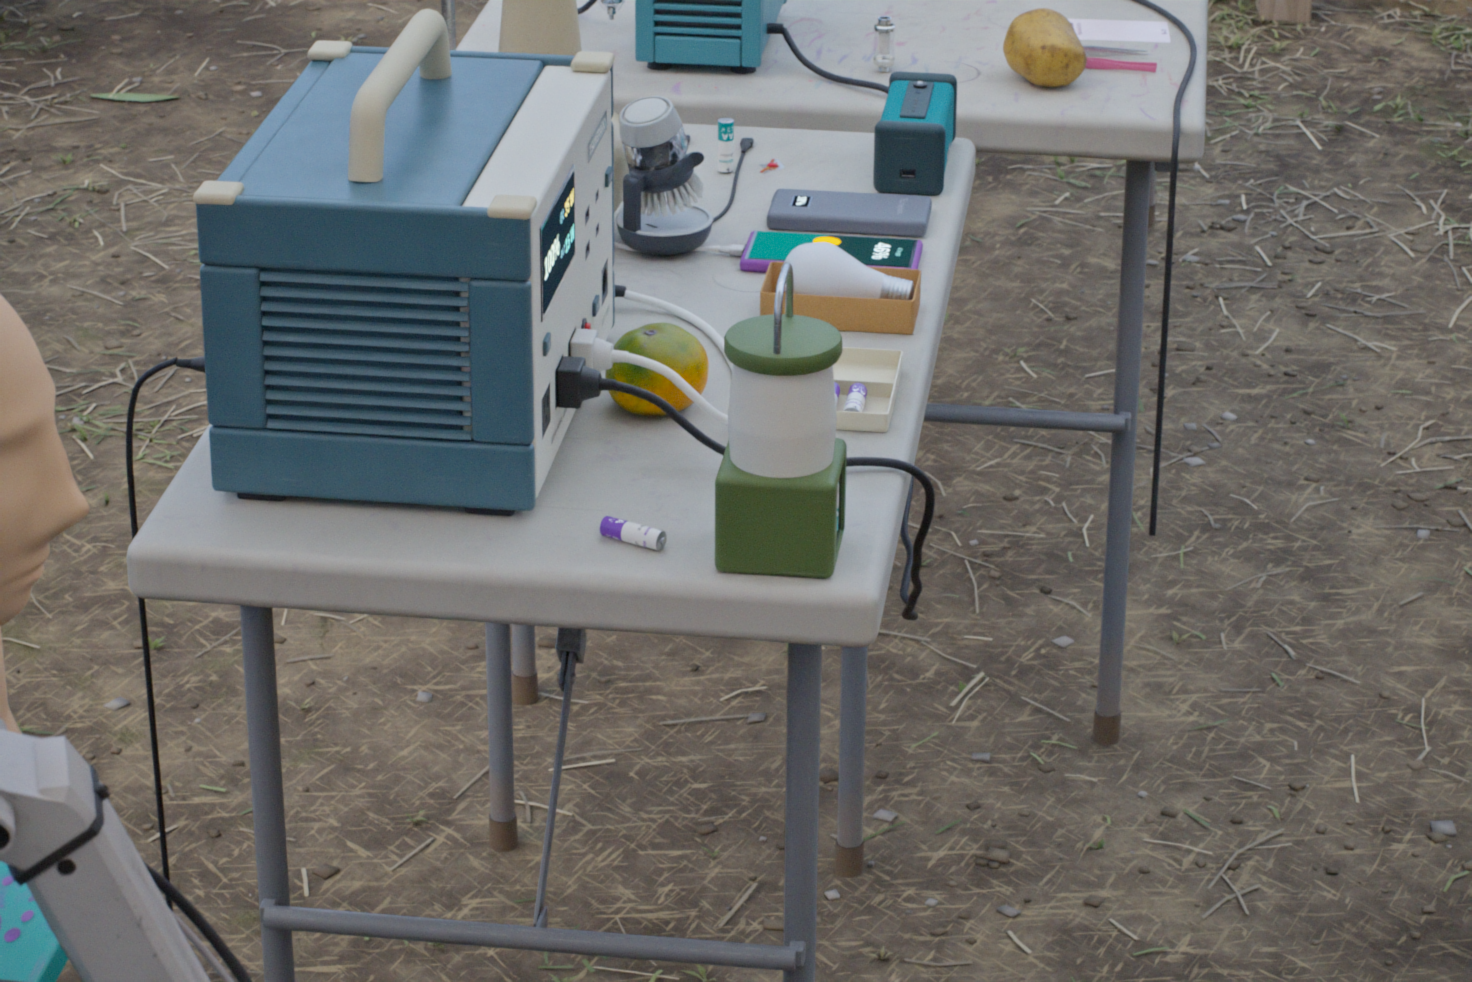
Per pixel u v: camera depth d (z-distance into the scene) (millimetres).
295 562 2467
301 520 2518
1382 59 5945
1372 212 5253
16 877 1410
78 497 1776
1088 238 5137
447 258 2438
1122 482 3620
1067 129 3355
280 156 2528
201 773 3677
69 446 4437
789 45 3462
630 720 3792
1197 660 3927
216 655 3921
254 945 3371
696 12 3429
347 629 3982
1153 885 3486
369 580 2461
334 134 2572
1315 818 3607
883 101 3384
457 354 2482
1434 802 3636
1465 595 4078
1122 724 3790
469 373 2478
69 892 1419
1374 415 4556
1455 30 6107
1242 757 3724
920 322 2869
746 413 2403
